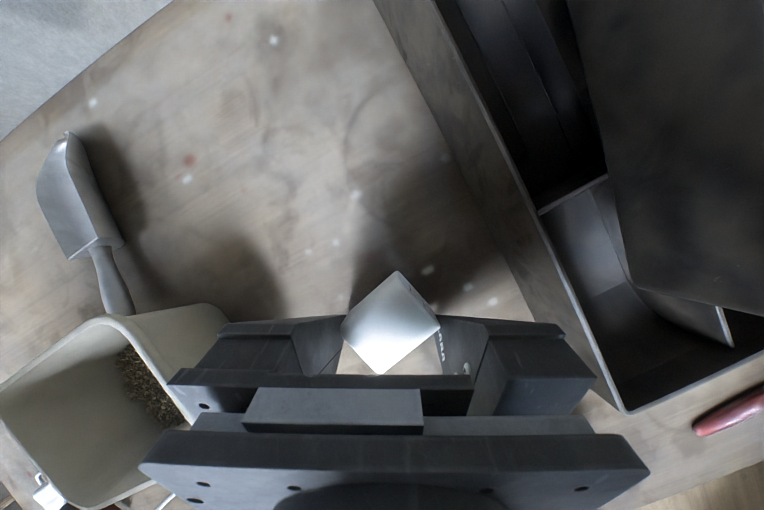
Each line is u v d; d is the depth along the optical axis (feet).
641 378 0.419
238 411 0.197
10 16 0.400
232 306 0.595
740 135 0.194
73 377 0.515
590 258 0.518
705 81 0.203
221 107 0.522
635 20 0.235
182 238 0.575
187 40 0.504
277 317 0.593
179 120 0.532
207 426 0.168
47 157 0.539
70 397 0.505
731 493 0.740
